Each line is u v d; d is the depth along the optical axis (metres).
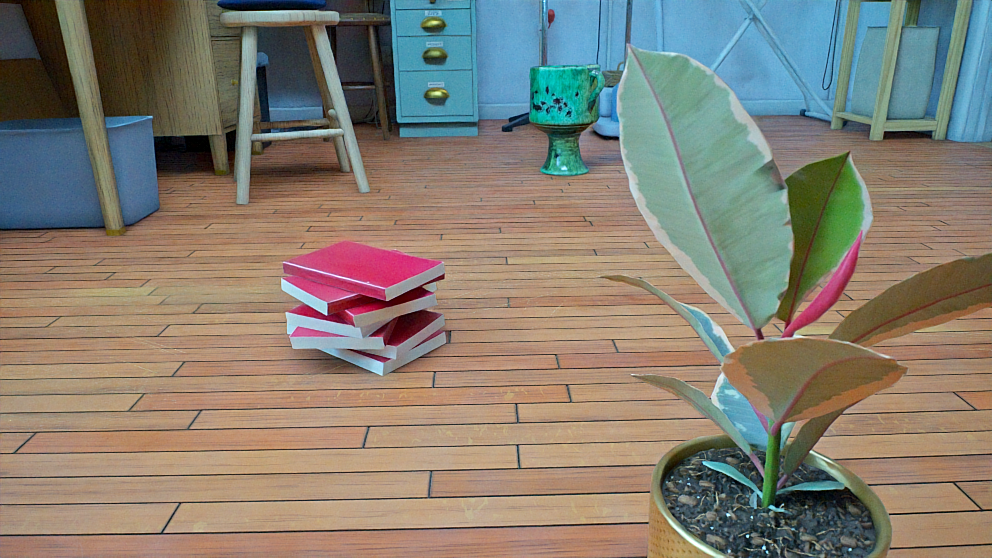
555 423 0.715
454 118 2.663
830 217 0.357
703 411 0.447
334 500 0.603
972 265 0.342
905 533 0.549
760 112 3.238
